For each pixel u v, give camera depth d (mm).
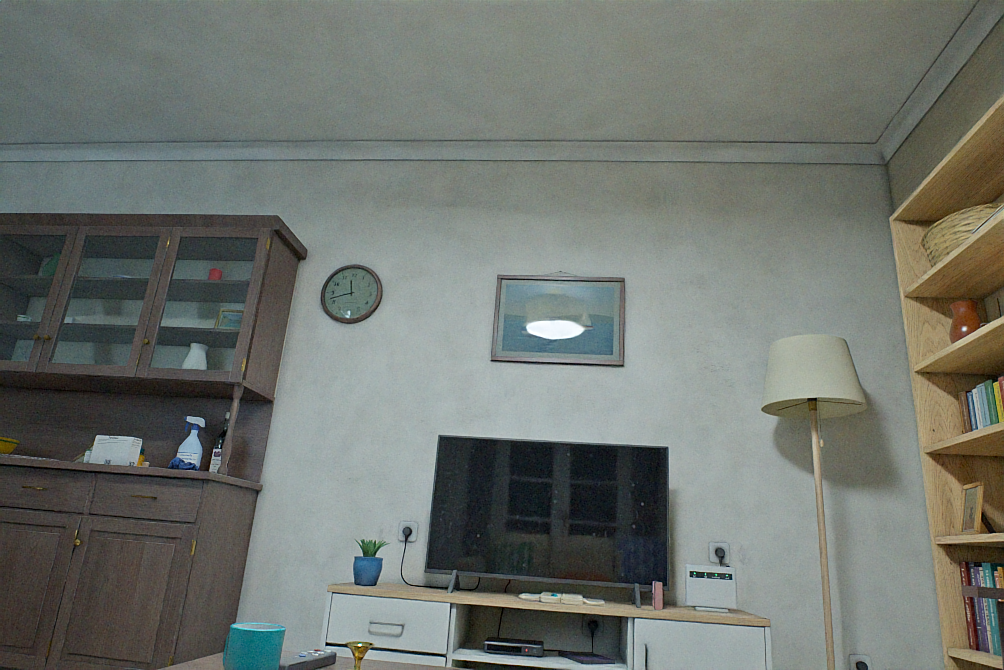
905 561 2660
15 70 3118
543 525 2630
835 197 3216
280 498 2995
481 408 3043
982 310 2363
